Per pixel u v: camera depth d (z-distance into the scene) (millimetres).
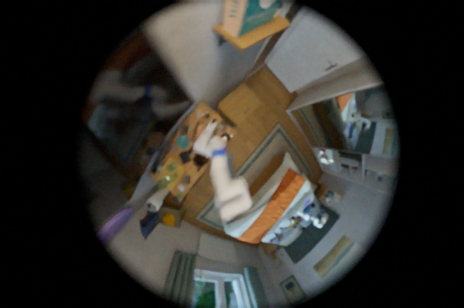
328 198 1772
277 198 1318
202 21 175
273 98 1715
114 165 168
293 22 613
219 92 979
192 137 772
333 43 525
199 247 1320
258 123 1732
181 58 267
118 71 67
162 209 1136
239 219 1310
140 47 68
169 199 1581
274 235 1652
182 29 162
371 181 1087
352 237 936
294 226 1764
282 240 1712
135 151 236
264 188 1449
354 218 1125
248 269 1312
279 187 1336
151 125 241
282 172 1398
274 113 1771
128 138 178
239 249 1958
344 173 1749
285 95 1762
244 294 881
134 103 136
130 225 824
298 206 1516
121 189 248
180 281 589
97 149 100
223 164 463
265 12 178
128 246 595
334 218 1452
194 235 1574
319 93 1100
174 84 204
